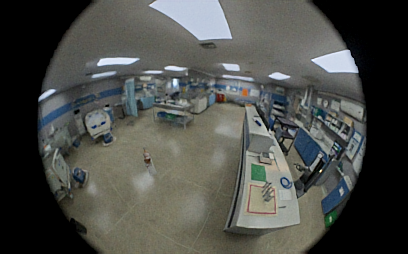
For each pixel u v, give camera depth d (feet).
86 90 6.727
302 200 2.482
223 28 2.811
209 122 14.357
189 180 5.401
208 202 4.054
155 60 8.536
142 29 2.316
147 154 5.922
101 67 4.940
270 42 2.844
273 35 2.142
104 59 3.656
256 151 4.472
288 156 7.065
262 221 1.401
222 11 1.616
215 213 3.428
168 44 4.791
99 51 2.249
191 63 11.457
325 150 2.887
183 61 10.233
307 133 6.052
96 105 9.384
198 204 3.922
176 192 4.494
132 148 7.435
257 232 1.636
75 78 2.957
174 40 4.275
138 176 4.950
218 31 3.155
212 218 3.163
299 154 6.920
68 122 3.961
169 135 10.277
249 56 6.005
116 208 2.340
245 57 6.504
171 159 6.997
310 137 5.418
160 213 3.107
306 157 5.356
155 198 3.865
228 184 5.172
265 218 1.462
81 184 1.915
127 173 4.881
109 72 8.090
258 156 4.116
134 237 1.326
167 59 8.780
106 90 10.630
